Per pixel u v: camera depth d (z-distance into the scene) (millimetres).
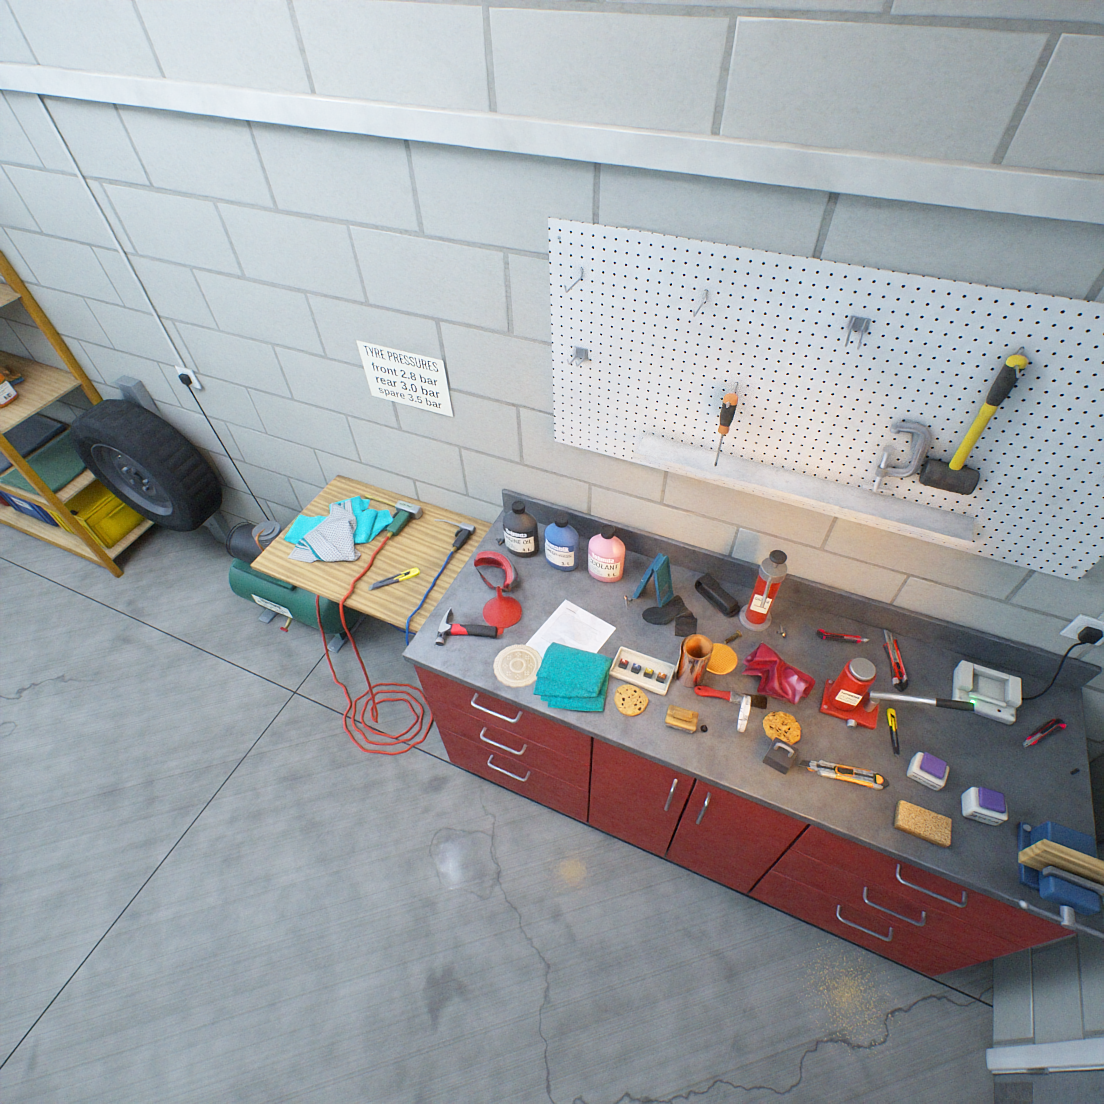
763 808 1586
